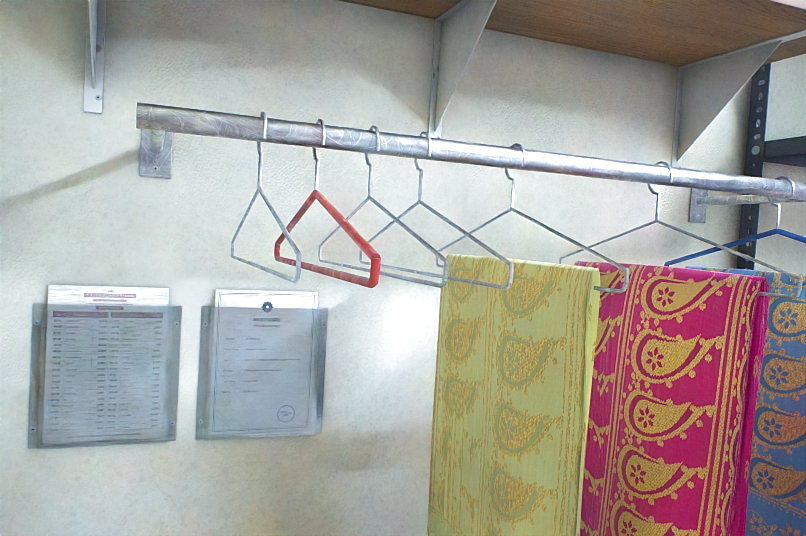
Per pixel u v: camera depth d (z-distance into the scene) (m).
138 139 0.879
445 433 0.909
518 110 1.083
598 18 0.973
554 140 1.112
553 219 1.121
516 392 0.735
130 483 0.902
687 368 0.784
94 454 0.883
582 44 1.100
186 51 0.894
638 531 0.826
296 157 0.956
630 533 0.838
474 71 1.050
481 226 0.848
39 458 0.859
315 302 0.973
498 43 1.063
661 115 1.190
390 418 1.035
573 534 0.637
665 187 1.203
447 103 0.987
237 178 0.928
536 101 1.095
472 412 0.843
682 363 0.791
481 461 0.812
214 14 0.904
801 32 0.973
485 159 0.753
